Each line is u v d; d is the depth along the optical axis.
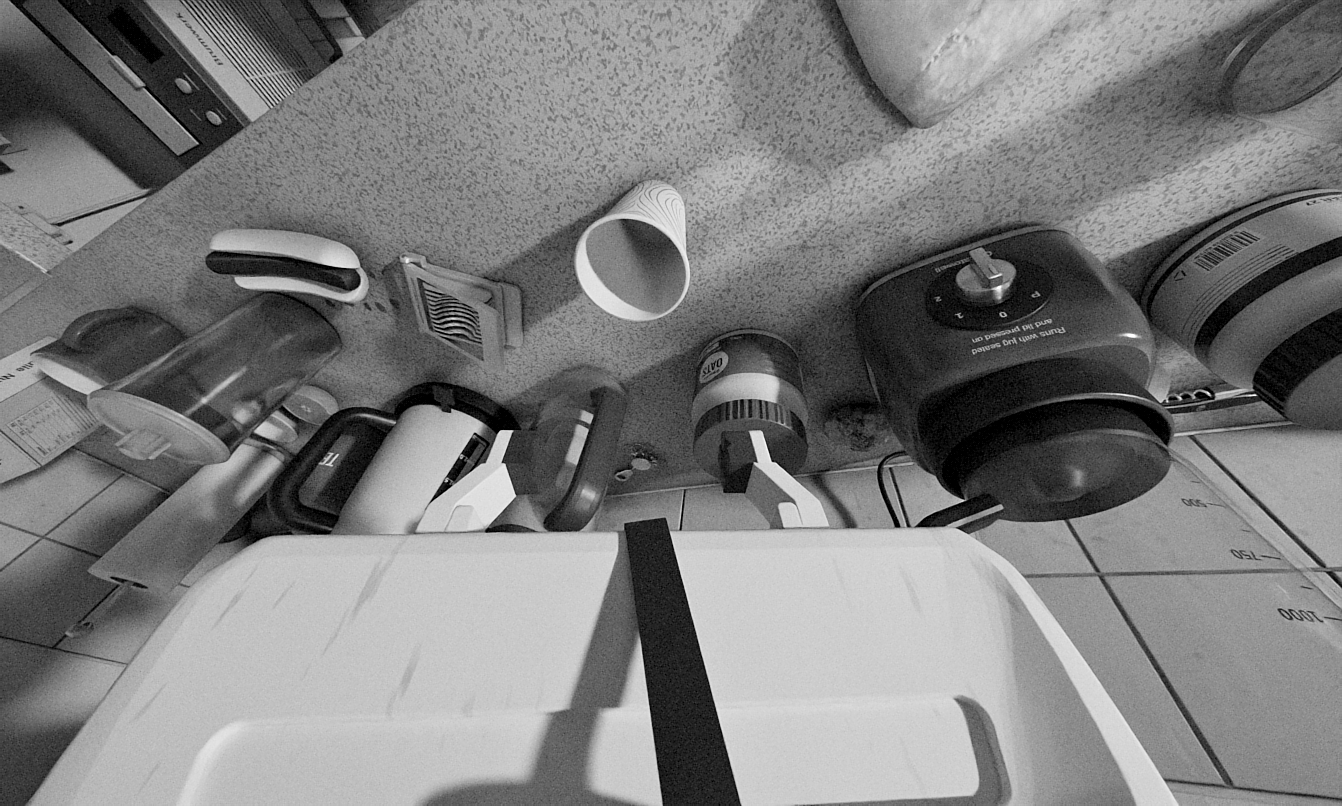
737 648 0.086
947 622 0.092
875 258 0.358
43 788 0.066
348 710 0.075
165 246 0.444
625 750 0.074
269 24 0.793
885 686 0.082
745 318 0.419
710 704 0.070
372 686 0.078
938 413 0.295
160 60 0.676
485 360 0.439
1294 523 0.373
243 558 0.096
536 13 0.270
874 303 0.351
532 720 0.077
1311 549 0.358
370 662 0.081
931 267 0.332
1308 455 0.403
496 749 0.074
